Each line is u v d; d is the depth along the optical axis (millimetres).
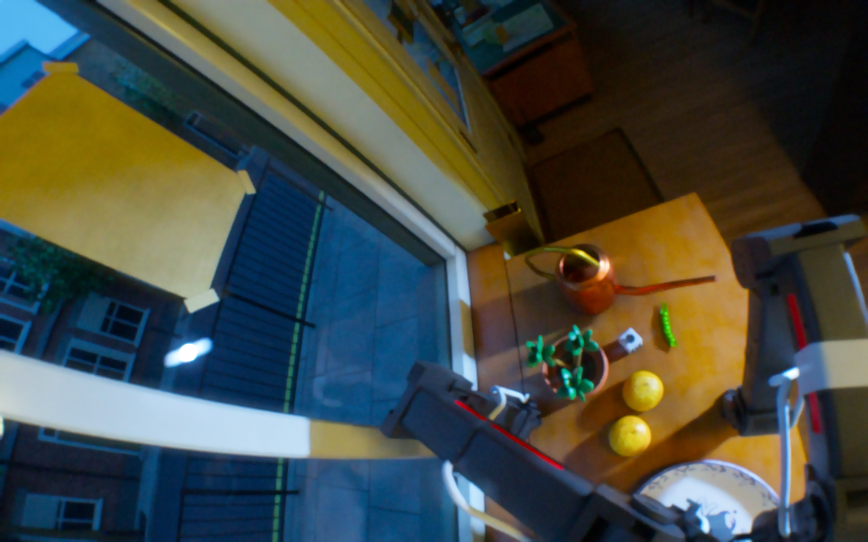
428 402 305
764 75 1196
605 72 1971
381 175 674
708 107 1402
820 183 885
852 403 136
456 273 853
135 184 300
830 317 156
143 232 300
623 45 1932
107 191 273
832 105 664
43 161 221
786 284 195
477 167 891
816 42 991
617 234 661
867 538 104
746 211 1165
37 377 175
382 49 590
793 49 1086
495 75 2659
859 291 143
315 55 432
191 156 366
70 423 186
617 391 559
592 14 2252
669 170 1484
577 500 195
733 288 471
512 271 813
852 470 126
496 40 1879
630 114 1742
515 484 226
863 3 370
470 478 251
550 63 1776
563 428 600
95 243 256
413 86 670
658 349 534
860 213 788
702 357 477
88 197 256
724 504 367
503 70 2612
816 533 134
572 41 1622
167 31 329
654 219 613
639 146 1644
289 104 498
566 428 596
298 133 516
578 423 585
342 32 501
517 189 1539
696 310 507
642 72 1762
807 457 755
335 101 510
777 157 1099
